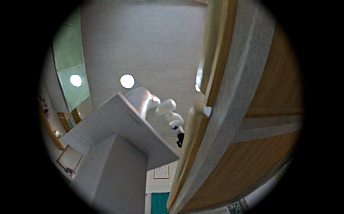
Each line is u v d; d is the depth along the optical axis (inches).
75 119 63.43
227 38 5.22
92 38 64.30
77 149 8.15
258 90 7.09
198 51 77.77
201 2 59.96
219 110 6.51
